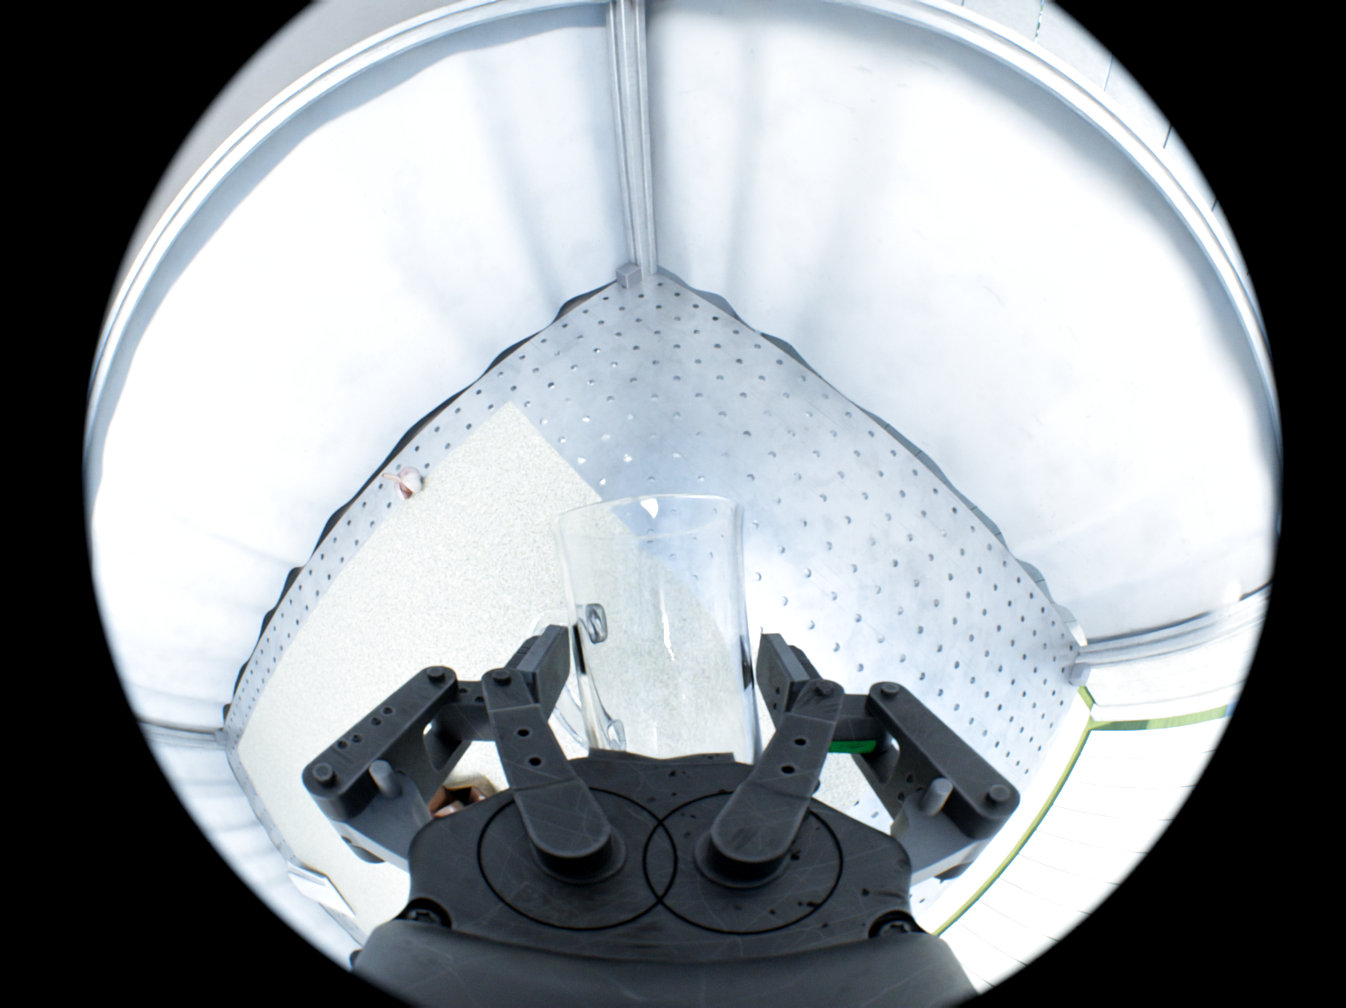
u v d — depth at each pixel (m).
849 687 0.417
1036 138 0.120
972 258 0.284
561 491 0.525
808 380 0.606
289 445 0.348
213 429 0.204
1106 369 0.204
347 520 0.497
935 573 0.475
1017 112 0.113
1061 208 0.154
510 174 0.380
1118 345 0.176
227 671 0.284
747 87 0.294
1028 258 0.227
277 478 0.352
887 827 0.317
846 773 0.365
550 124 0.356
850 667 0.428
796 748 0.057
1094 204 0.115
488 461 0.543
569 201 0.497
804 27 0.175
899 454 0.553
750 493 0.526
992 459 0.430
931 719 0.064
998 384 0.357
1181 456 0.133
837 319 0.499
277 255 0.193
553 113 0.342
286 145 0.099
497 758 0.369
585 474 0.536
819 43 0.188
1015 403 0.348
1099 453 0.269
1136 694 0.508
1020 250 0.230
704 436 0.561
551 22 0.198
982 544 0.489
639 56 0.289
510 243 0.466
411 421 0.565
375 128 0.185
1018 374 0.322
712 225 0.548
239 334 0.196
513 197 0.412
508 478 0.532
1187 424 0.115
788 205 0.415
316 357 0.334
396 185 0.271
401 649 0.420
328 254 0.258
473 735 0.073
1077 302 0.200
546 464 0.541
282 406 0.310
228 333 0.177
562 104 0.335
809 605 0.464
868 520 0.509
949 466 0.521
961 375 0.403
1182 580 0.151
